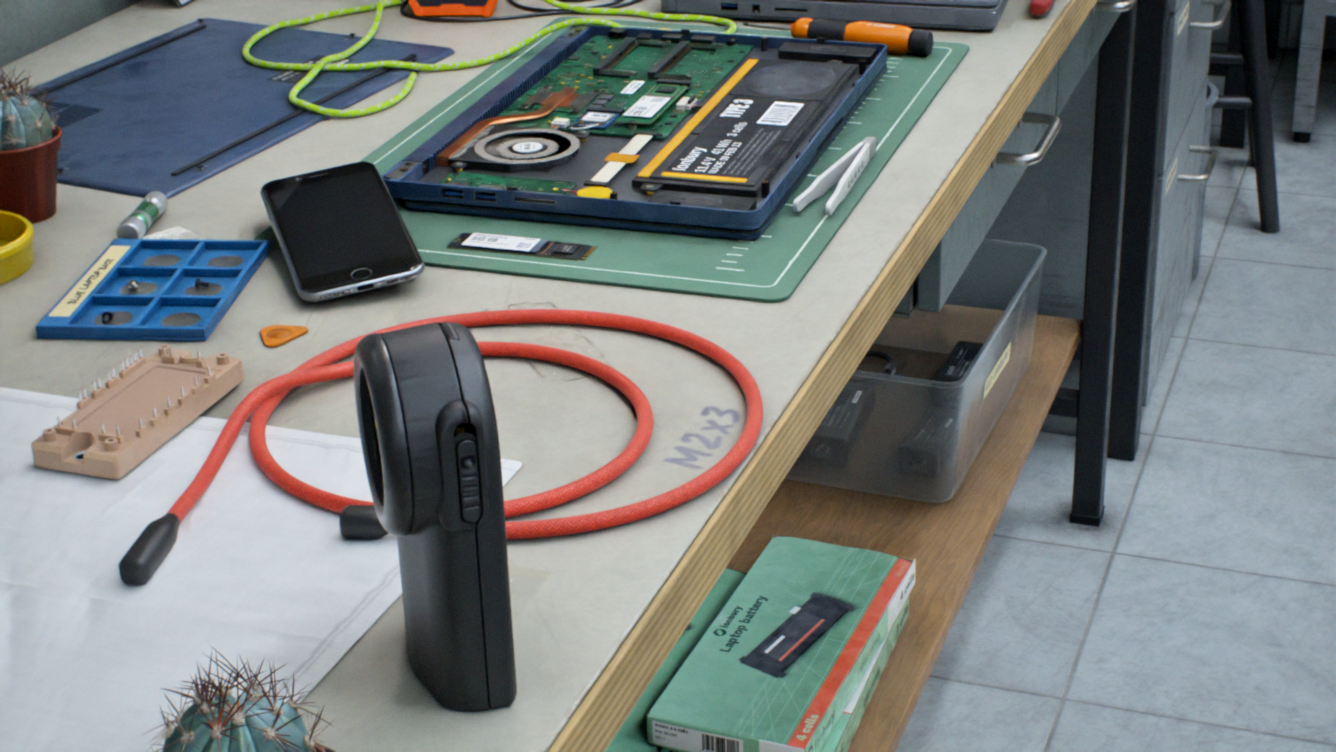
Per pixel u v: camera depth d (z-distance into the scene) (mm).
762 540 1916
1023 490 2488
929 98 1379
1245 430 2610
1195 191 2811
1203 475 2508
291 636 811
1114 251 2263
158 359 1015
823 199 1217
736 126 1289
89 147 1335
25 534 890
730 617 1695
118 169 1295
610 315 1064
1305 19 3461
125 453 930
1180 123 2539
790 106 1321
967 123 1339
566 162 1256
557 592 838
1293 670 2132
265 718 641
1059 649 2179
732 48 1452
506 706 767
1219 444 2578
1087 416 2353
